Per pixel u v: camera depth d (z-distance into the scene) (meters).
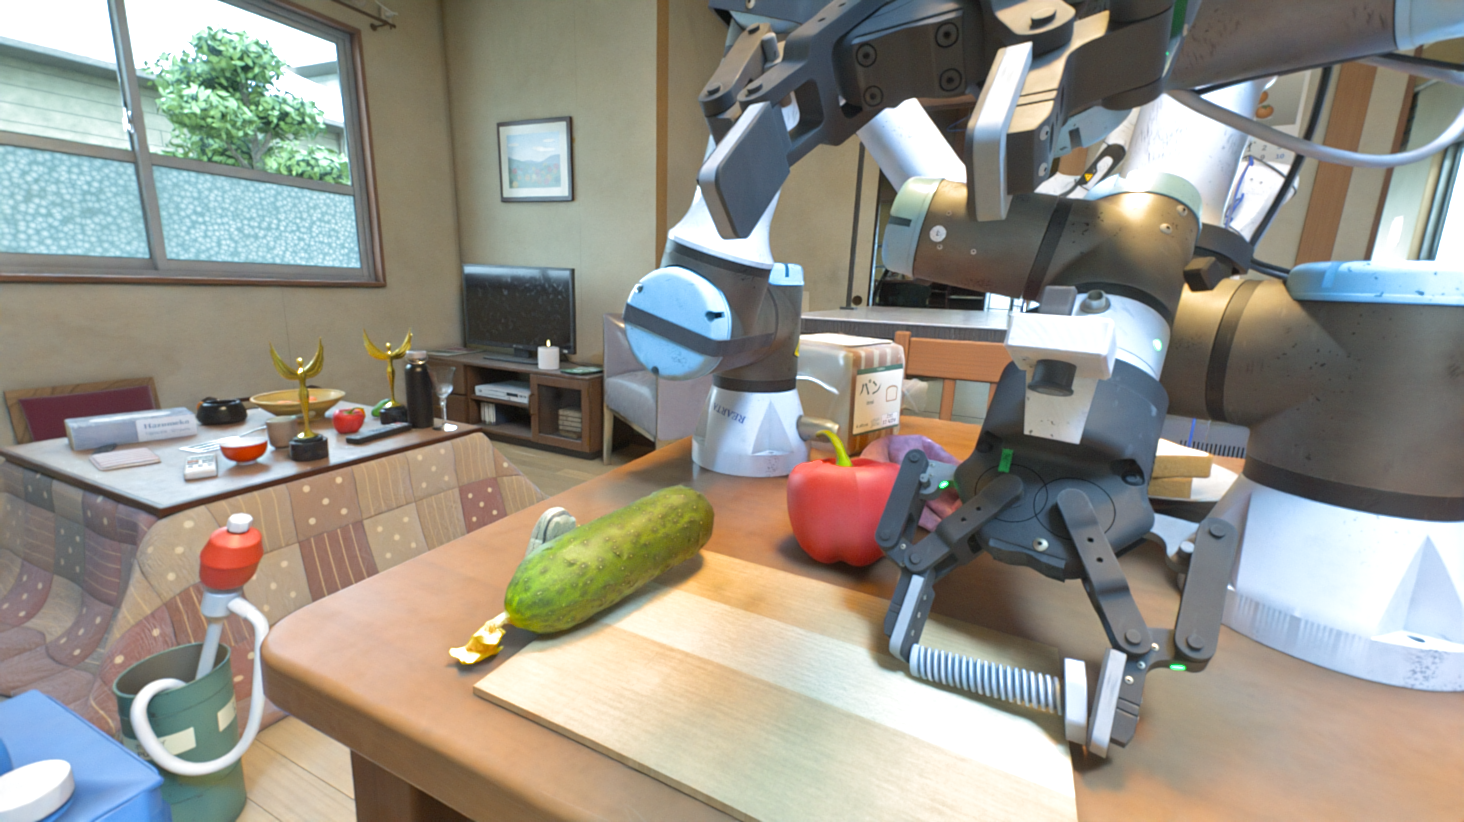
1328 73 0.389
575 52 2.923
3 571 1.593
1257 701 0.287
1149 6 0.129
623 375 2.603
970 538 0.311
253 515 1.377
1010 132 0.121
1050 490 0.286
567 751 0.238
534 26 3.005
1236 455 1.771
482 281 3.170
